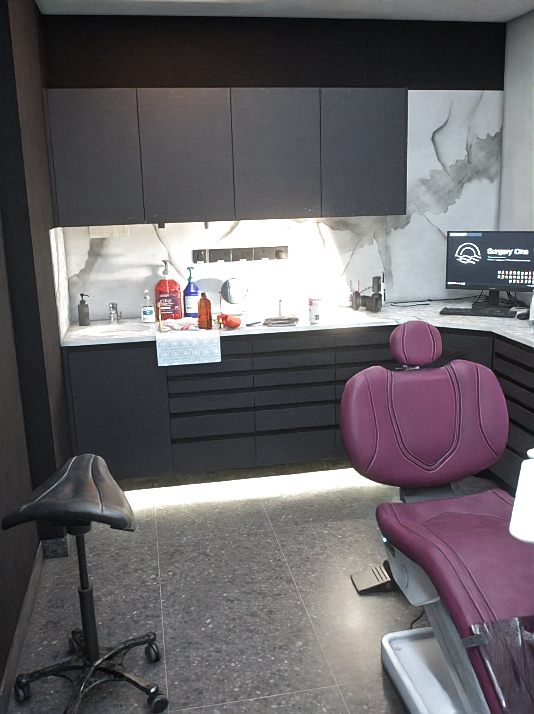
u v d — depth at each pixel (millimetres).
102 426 3884
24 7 3205
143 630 2748
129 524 2116
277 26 4134
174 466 4020
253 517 3690
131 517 2141
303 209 4059
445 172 4531
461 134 4493
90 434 3881
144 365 3850
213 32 4074
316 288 4547
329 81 4266
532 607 1849
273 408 4088
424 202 4551
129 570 3197
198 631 2733
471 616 1819
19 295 3023
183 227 4294
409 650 2454
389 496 3895
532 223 4276
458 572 1955
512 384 3651
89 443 3892
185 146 3851
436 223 4600
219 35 4084
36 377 3119
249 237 4386
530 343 3413
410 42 4304
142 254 4284
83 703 2352
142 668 2524
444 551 2040
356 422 2498
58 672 2347
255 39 4127
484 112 4488
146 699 2365
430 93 4393
